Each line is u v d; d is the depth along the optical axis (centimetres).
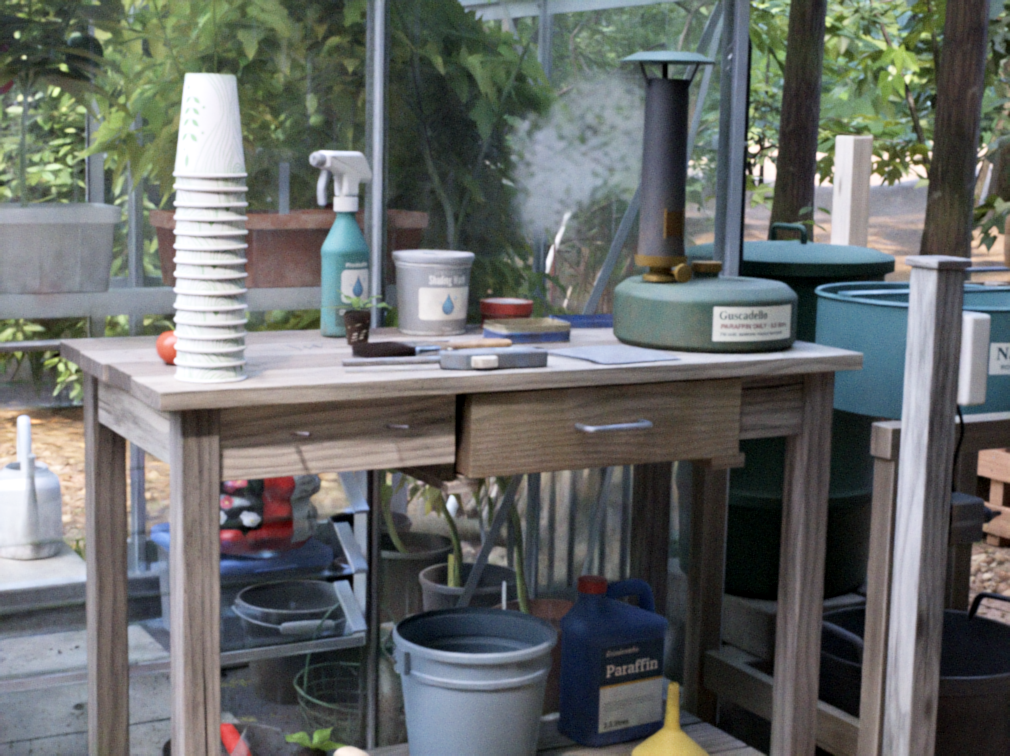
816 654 226.9
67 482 503.4
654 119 218.2
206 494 181.8
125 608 218.4
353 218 223.8
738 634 294.9
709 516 264.4
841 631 251.3
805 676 226.5
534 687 221.3
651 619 243.2
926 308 214.4
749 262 284.9
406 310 228.5
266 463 185.8
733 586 295.4
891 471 224.5
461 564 315.4
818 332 255.9
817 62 873.3
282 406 185.7
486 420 196.3
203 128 178.2
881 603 227.5
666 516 257.9
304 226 240.1
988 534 452.1
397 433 193.0
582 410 202.5
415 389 190.1
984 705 246.5
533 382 197.4
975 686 244.9
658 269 222.0
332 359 203.0
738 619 294.7
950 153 706.7
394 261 230.2
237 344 183.1
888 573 226.5
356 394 186.6
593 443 203.9
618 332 224.7
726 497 265.7
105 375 195.6
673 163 218.6
